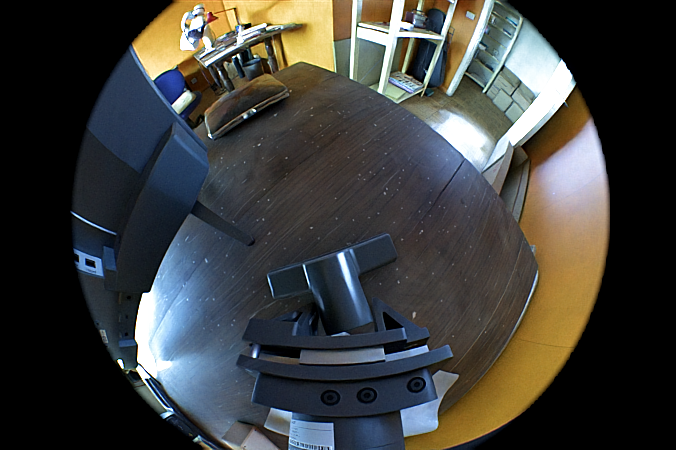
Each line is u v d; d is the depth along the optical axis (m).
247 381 0.114
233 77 1.531
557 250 0.163
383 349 0.059
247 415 0.086
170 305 0.136
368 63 0.966
